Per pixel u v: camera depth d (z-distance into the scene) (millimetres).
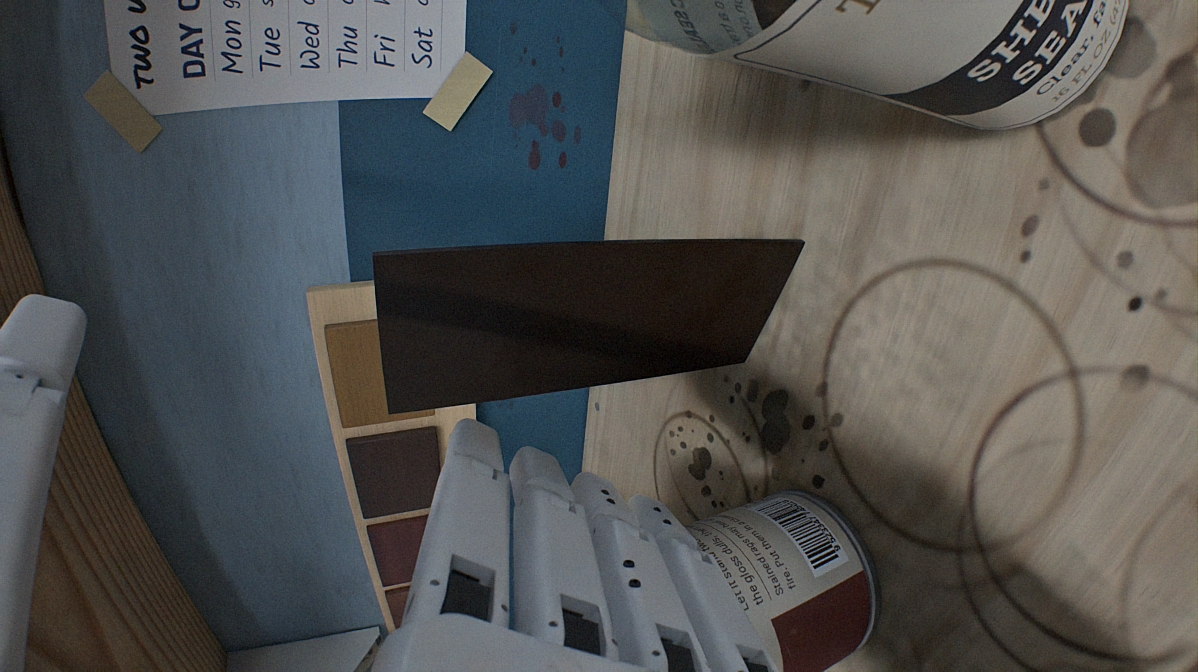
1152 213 93
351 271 330
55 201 224
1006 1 67
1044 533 125
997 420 140
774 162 222
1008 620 135
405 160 313
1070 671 113
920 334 166
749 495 266
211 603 395
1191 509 87
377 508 400
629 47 324
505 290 171
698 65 261
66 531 226
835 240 197
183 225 268
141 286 270
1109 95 97
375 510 400
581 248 170
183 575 370
